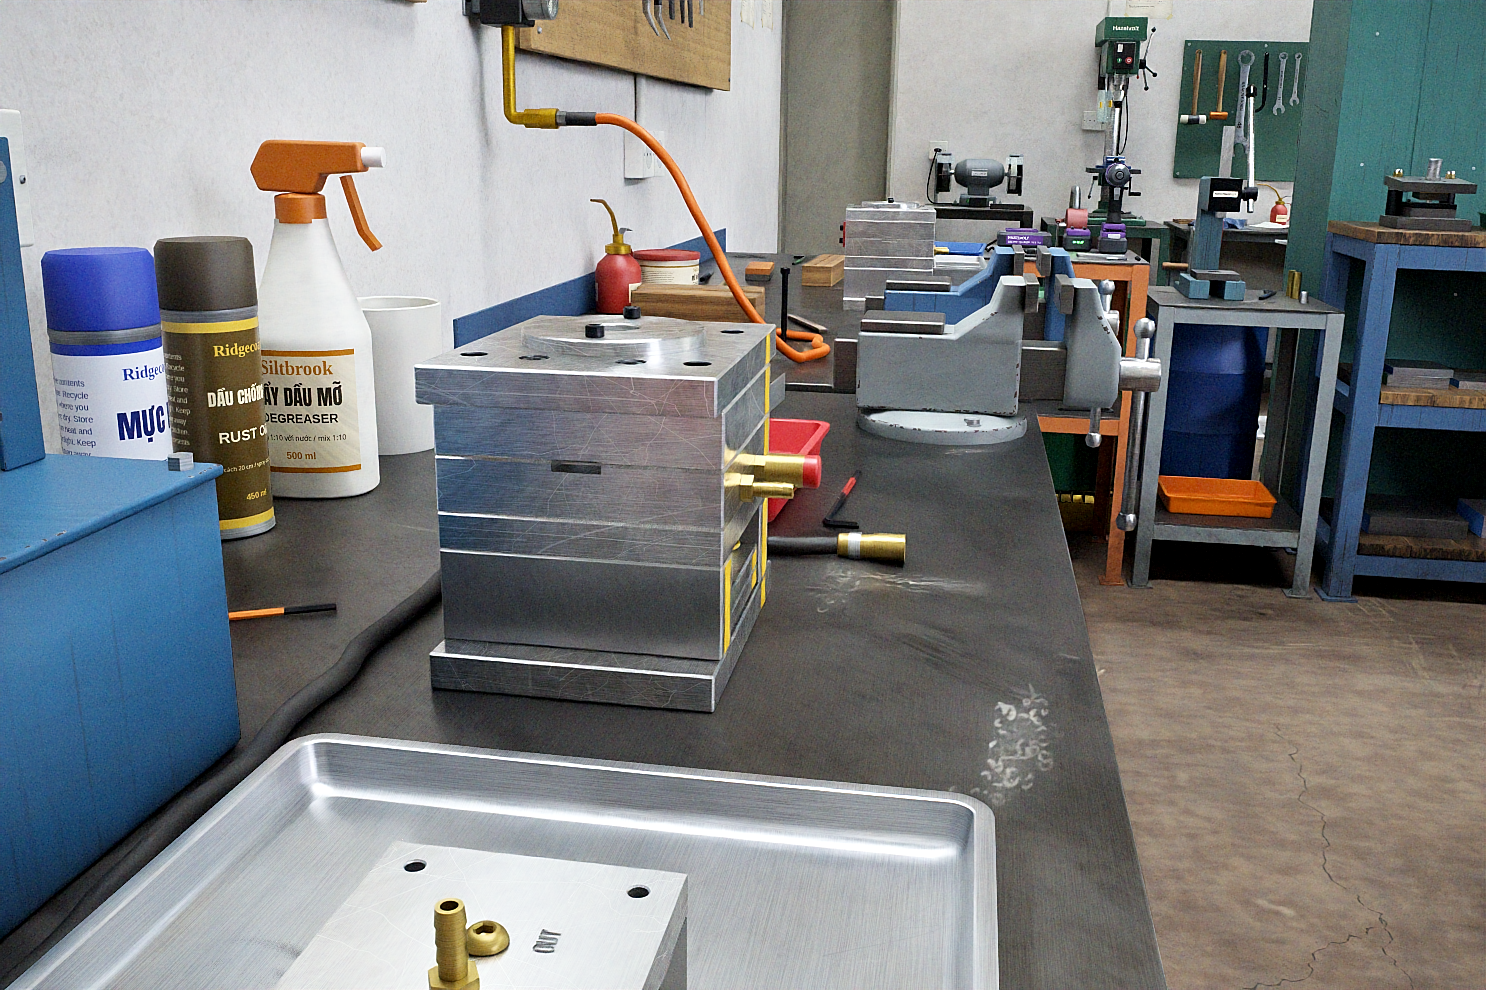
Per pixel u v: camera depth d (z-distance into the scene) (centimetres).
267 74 112.8
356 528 93.9
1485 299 354.5
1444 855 212.6
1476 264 308.6
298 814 53.3
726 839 52.2
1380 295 313.8
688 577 65.0
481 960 36.6
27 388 55.6
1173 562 363.5
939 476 111.3
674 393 60.6
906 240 217.7
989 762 59.9
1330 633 311.5
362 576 83.7
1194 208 604.8
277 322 97.7
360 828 52.4
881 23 408.7
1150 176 604.5
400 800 54.6
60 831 47.6
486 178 166.1
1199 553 372.0
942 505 102.4
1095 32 592.3
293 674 68.3
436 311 115.8
